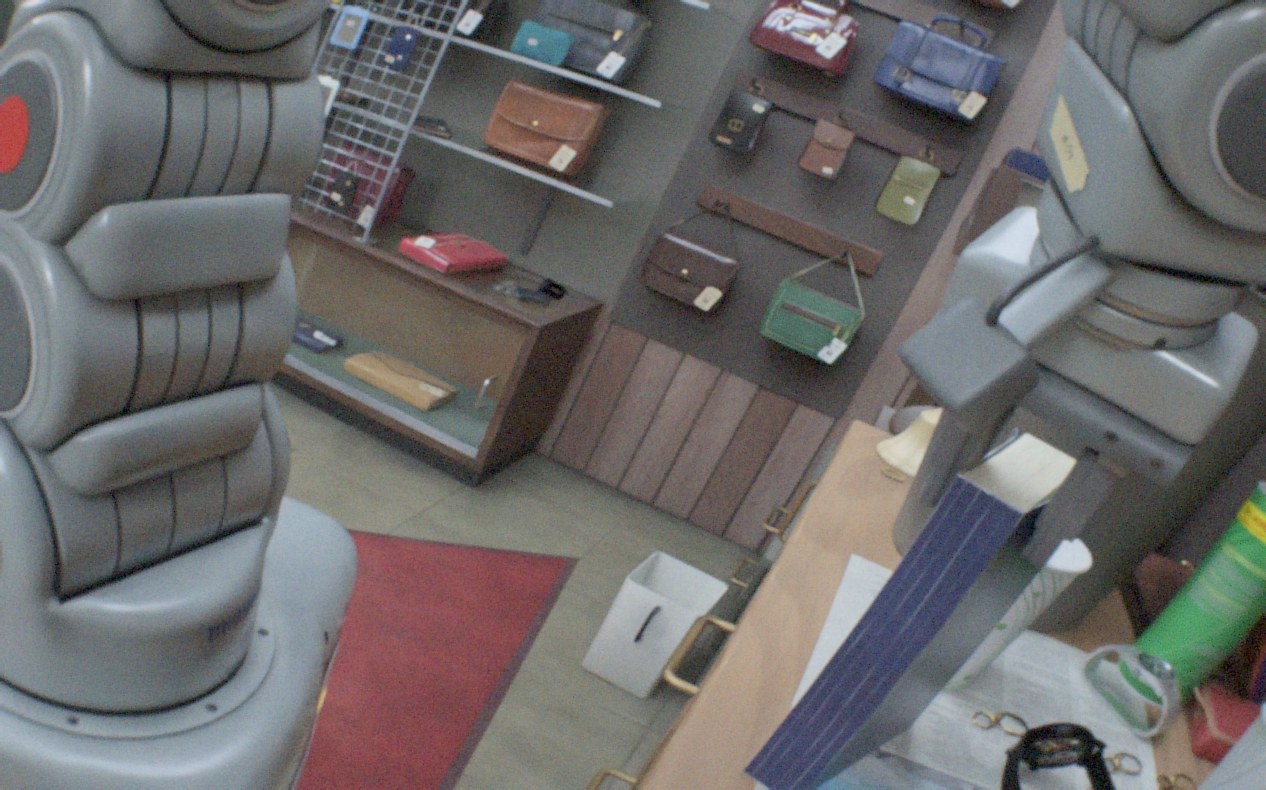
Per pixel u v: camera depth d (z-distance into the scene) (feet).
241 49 0.964
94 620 1.034
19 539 0.932
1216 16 0.537
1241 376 0.816
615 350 7.987
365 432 7.673
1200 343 0.830
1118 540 1.899
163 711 1.181
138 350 1.002
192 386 1.115
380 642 5.308
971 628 1.291
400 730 4.669
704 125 7.265
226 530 1.299
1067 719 1.704
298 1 0.991
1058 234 0.813
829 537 2.178
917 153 6.794
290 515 1.815
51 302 0.884
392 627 5.484
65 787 1.000
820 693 1.216
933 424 2.762
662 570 5.960
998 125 6.619
